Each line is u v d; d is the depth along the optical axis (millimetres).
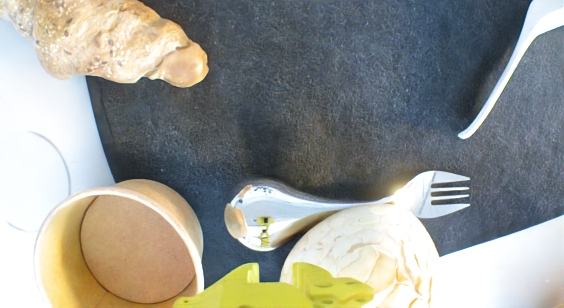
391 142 306
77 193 235
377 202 290
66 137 301
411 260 242
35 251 238
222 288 149
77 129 301
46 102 297
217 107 298
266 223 263
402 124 304
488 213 317
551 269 331
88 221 293
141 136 299
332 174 307
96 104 294
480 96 304
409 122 305
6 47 289
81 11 240
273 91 293
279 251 313
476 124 289
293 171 298
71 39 243
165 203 262
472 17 295
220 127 300
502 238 325
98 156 304
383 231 249
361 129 304
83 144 303
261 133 297
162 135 299
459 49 298
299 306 135
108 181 307
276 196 267
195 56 268
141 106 296
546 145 311
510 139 309
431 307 251
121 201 292
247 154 303
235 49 293
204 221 309
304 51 295
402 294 234
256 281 220
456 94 303
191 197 306
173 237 297
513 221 319
